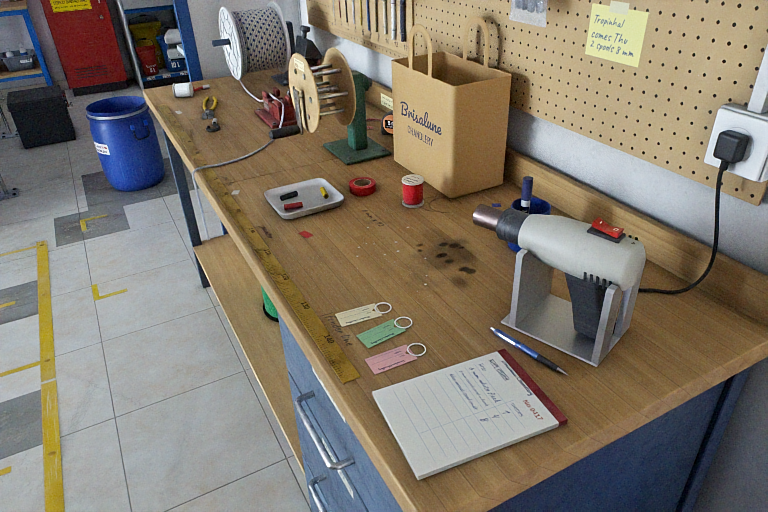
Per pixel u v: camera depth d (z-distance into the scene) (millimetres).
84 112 4818
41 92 4168
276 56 2014
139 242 2935
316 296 987
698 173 921
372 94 1857
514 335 883
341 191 1334
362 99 1458
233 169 1465
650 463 934
